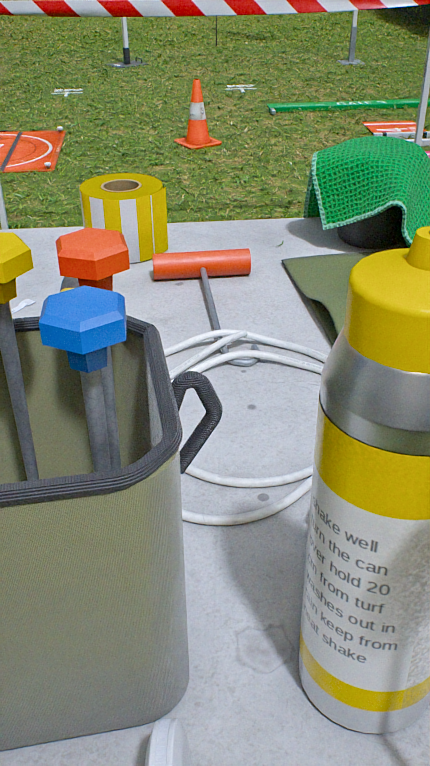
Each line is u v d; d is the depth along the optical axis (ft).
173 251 2.690
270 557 1.417
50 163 11.598
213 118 14.454
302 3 7.797
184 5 7.688
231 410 1.834
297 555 1.421
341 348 0.856
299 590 1.349
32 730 1.070
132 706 1.084
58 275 2.518
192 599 1.333
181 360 2.039
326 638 1.045
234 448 1.704
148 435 1.284
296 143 12.853
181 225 2.910
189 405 1.853
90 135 13.419
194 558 1.416
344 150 2.571
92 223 2.544
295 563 1.404
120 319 0.813
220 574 1.382
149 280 2.480
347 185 2.547
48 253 2.680
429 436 0.803
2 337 1.043
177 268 2.435
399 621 0.967
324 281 2.413
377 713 1.079
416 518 0.867
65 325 0.796
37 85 16.952
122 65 19.233
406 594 0.939
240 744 1.103
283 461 1.663
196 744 1.104
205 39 22.693
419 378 0.787
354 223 2.650
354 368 0.828
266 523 1.496
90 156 12.286
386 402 0.805
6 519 0.852
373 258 0.849
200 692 1.176
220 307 2.309
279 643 1.252
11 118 14.336
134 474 0.857
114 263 0.973
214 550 1.434
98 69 18.797
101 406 0.899
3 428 1.269
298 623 1.287
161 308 2.306
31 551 0.886
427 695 1.108
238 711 1.148
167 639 1.041
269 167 11.714
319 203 2.619
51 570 0.908
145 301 2.348
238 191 10.734
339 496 0.904
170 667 1.077
